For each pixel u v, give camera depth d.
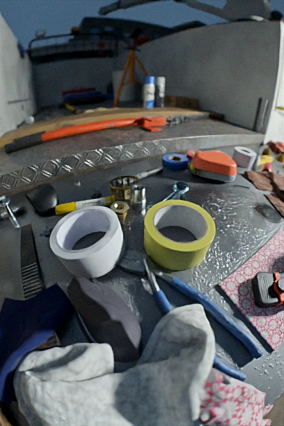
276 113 0.720
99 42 1.785
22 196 0.357
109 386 0.093
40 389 0.064
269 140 0.763
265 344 0.130
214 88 0.974
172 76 1.284
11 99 0.726
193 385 0.078
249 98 0.781
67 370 0.093
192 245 0.205
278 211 0.336
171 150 0.548
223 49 0.749
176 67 1.192
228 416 0.052
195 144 0.582
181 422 0.057
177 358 0.112
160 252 0.216
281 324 0.143
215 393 0.071
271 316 0.156
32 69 1.546
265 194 0.389
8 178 0.342
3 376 0.065
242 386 0.075
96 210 0.245
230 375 0.103
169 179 0.427
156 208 0.260
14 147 0.436
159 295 0.187
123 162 0.490
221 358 0.129
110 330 0.141
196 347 0.122
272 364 0.105
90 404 0.068
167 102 1.093
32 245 0.240
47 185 0.330
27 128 0.583
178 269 0.226
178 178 0.433
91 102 1.663
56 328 0.139
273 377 0.090
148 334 0.159
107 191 0.378
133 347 0.133
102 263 0.196
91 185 0.397
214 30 0.708
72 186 0.393
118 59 2.056
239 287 0.198
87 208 0.252
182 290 0.195
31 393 0.058
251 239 0.272
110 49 2.120
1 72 0.501
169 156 0.500
